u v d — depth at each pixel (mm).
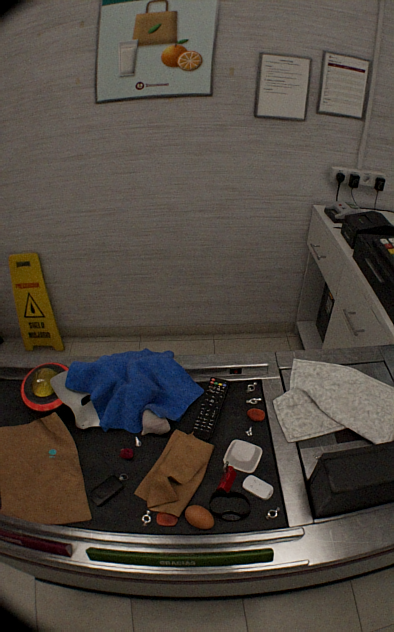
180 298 2026
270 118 1451
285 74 1306
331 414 785
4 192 1422
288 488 652
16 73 1045
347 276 1373
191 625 924
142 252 1804
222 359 913
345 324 1410
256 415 780
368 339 1203
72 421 719
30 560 467
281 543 557
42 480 586
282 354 943
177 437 699
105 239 1719
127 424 718
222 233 1804
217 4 1046
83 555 480
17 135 1256
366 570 902
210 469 678
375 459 573
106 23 1010
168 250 1821
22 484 563
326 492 550
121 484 612
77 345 2038
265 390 847
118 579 516
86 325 2052
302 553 541
